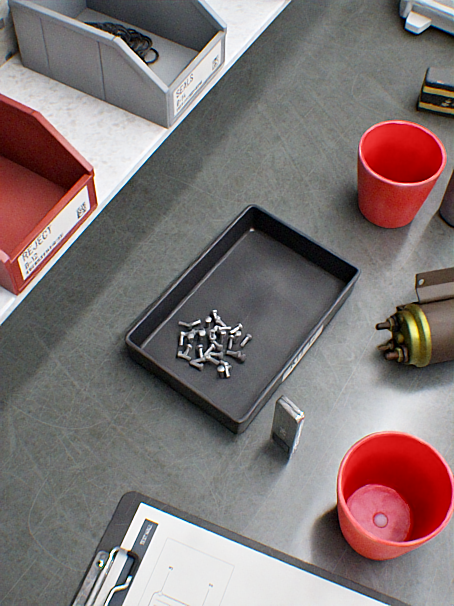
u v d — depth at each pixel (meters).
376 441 0.712
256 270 0.921
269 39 1.173
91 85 0.686
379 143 0.957
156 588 0.713
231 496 0.769
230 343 0.854
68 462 0.783
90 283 0.908
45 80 0.708
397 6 1.233
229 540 0.740
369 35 1.187
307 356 0.862
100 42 0.638
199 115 1.073
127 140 0.668
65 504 0.758
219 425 0.812
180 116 0.685
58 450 0.790
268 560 0.731
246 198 0.990
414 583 0.726
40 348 0.856
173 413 0.818
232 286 0.907
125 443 0.797
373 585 0.724
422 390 0.843
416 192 0.897
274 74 1.127
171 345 0.860
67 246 0.611
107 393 0.828
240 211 0.977
